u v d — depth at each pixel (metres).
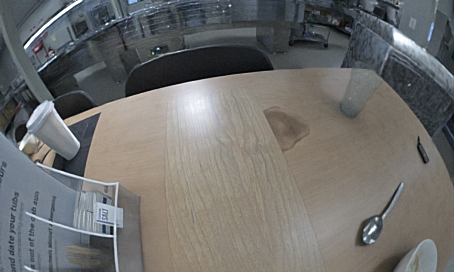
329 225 0.171
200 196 0.218
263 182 0.226
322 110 0.313
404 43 0.292
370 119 0.288
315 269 0.133
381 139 0.248
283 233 0.175
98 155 0.273
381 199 0.172
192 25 1.480
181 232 0.185
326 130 0.278
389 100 0.333
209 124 0.304
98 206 0.167
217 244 0.174
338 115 0.301
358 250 0.132
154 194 0.222
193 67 0.452
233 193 0.219
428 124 0.392
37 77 0.776
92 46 1.328
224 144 0.273
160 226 0.191
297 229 0.176
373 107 0.314
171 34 1.559
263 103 0.335
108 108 0.372
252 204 0.206
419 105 0.391
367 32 0.526
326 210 0.186
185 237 0.180
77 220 0.142
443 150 0.716
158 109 0.346
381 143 0.242
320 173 0.225
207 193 0.221
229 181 0.231
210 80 0.403
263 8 1.424
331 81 0.387
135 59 2.110
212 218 0.197
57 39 2.179
